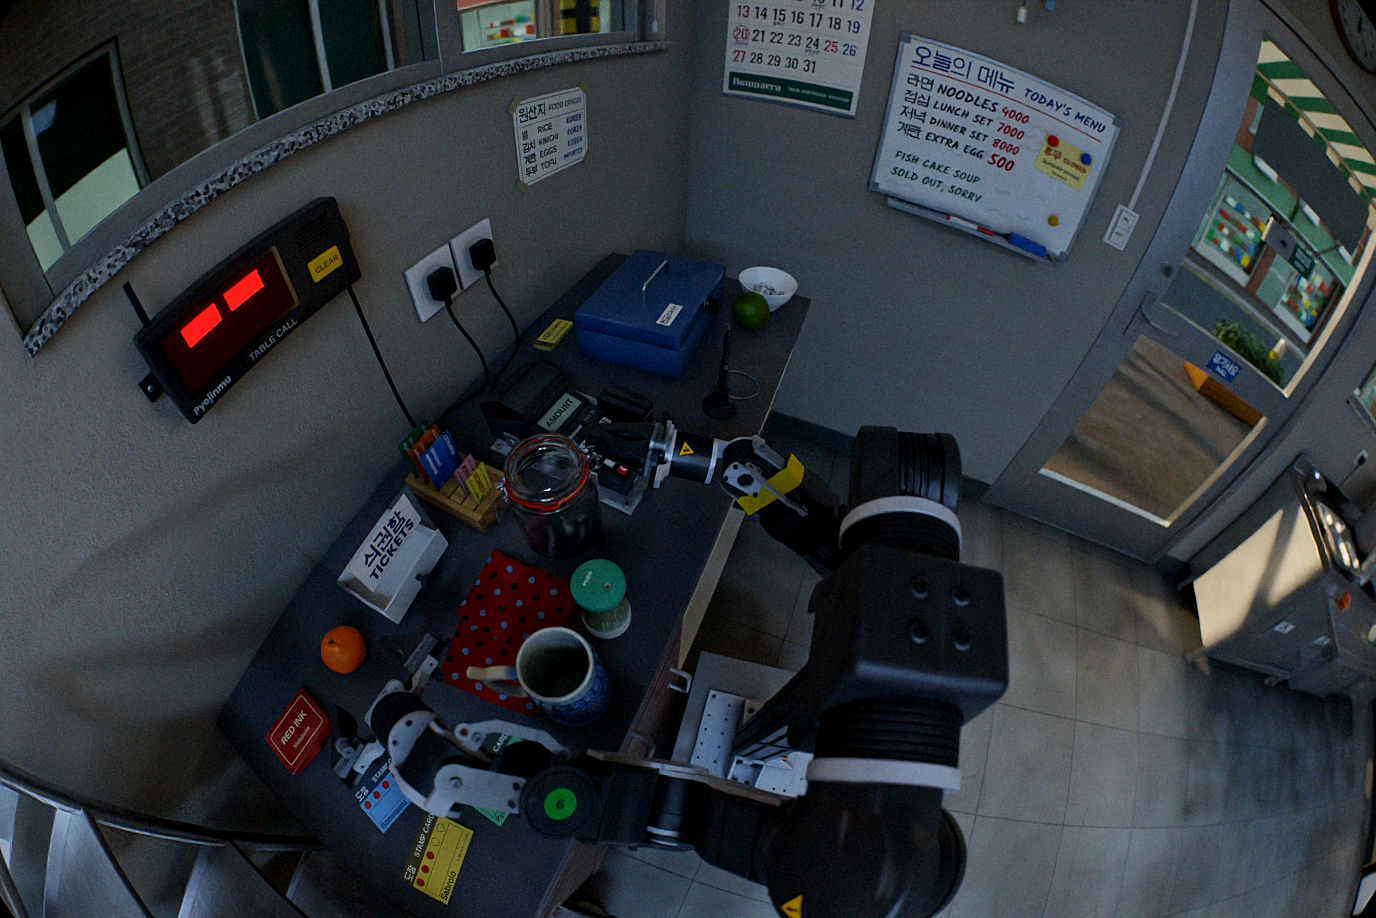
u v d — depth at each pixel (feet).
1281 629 2.806
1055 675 4.404
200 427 1.116
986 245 3.774
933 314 4.554
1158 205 2.564
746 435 2.408
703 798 1.165
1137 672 4.267
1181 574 5.089
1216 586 4.042
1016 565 5.400
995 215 3.496
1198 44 1.270
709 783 1.163
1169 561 5.071
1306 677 2.673
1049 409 4.648
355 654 1.478
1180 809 2.869
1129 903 2.285
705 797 1.158
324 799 1.177
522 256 2.628
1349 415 1.925
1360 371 1.565
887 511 1.109
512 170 2.226
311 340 1.504
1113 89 2.123
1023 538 5.669
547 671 1.530
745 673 3.129
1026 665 4.523
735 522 5.297
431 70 1.575
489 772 0.884
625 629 1.743
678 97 3.585
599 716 1.536
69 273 0.521
